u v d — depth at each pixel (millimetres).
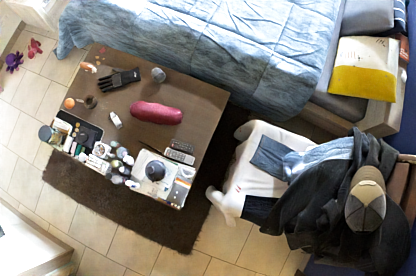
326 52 1439
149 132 1502
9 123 1973
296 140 1451
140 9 1499
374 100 1423
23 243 1414
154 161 1279
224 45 1461
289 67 1429
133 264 1807
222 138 1947
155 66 1563
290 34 1475
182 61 1607
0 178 1897
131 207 1853
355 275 1117
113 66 1566
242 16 1491
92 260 1807
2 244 1226
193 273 1800
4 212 1648
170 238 1836
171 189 1419
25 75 2042
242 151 1596
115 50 1583
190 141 1494
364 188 873
